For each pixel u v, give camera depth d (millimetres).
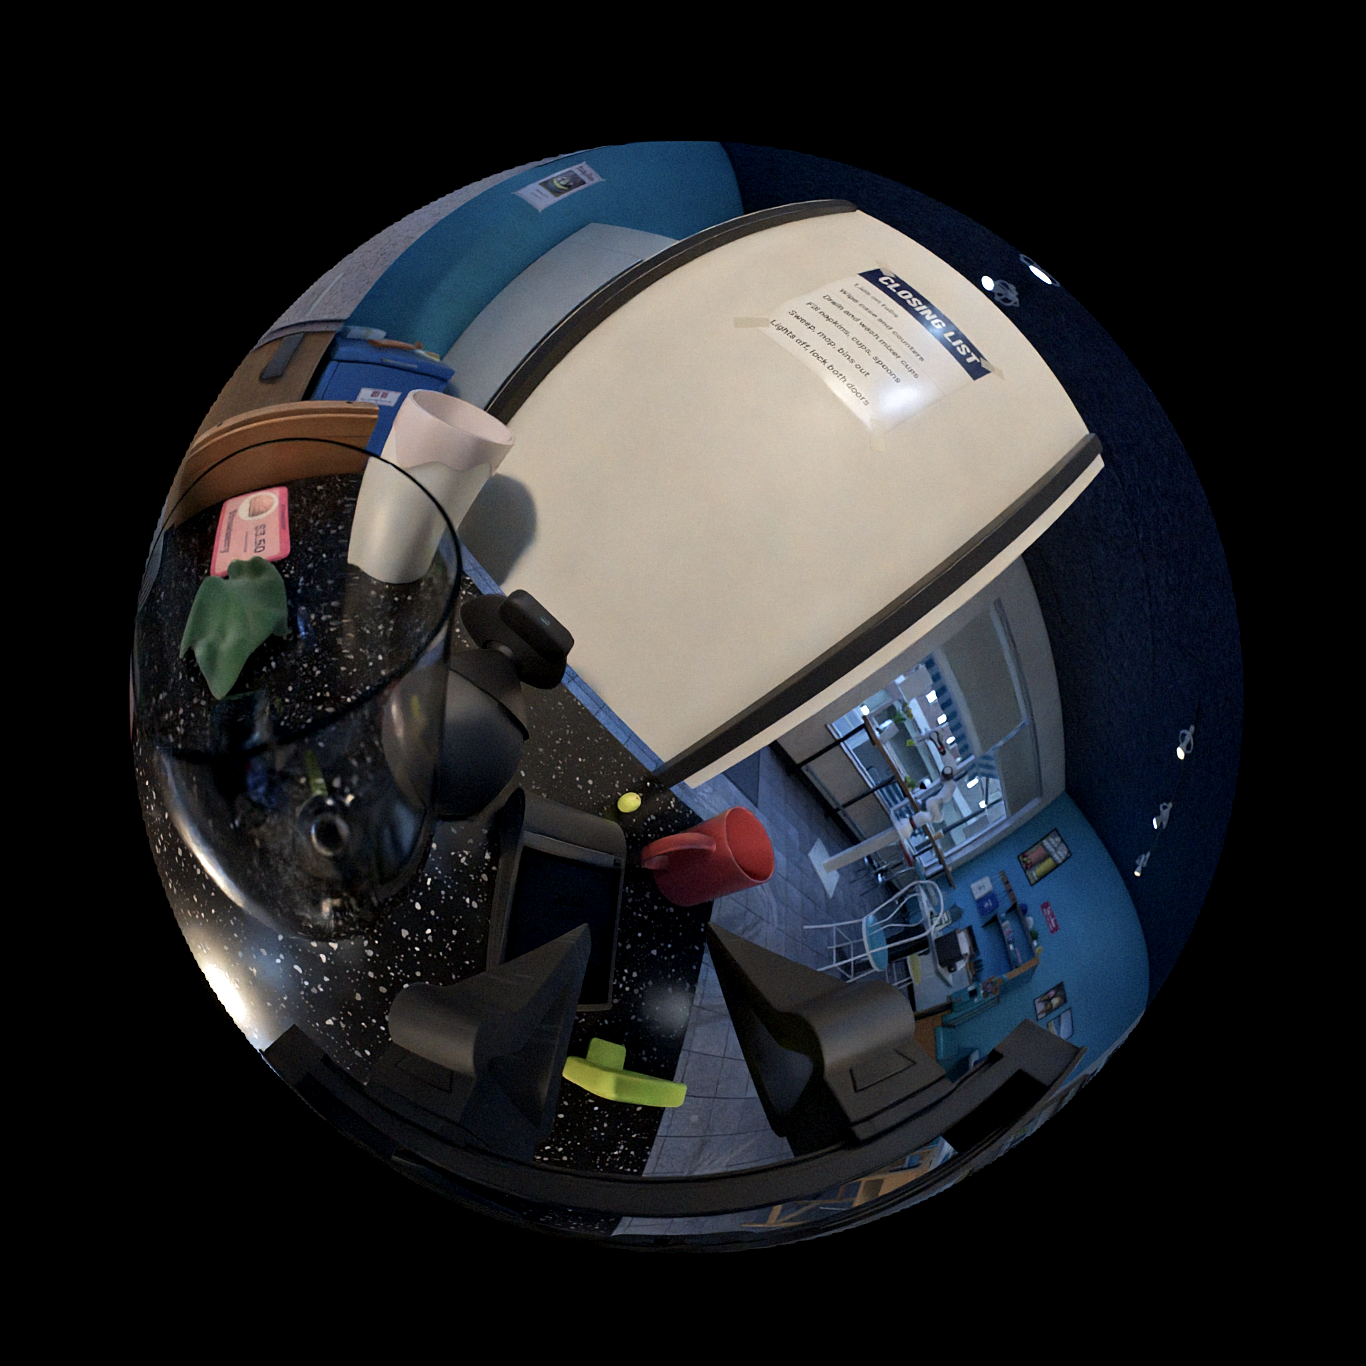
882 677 2594
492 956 138
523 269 495
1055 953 1153
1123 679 920
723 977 77
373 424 185
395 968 95
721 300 197
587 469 335
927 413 217
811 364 227
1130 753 921
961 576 272
